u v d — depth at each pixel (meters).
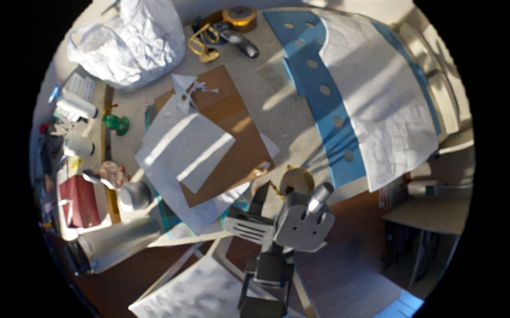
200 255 0.903
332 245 1.019
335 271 0.987
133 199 0.282
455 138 0.343
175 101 0.359
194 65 0.379
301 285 0.539
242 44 0.338
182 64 0.381
